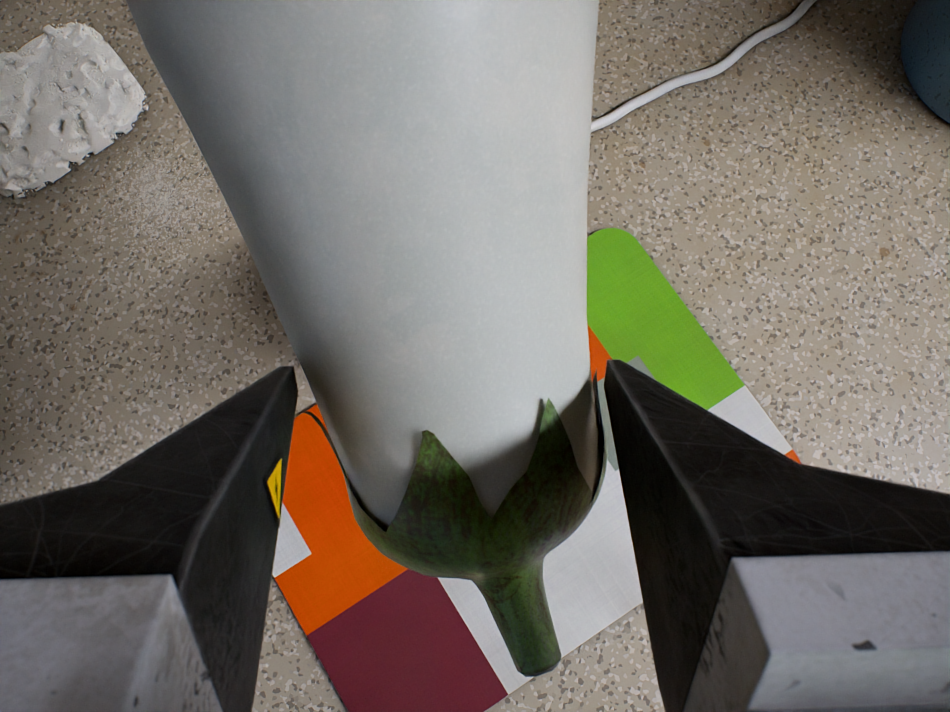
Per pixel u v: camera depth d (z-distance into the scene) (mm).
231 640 93
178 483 92
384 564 384
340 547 386
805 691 72
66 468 401
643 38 456
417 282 106
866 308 415
